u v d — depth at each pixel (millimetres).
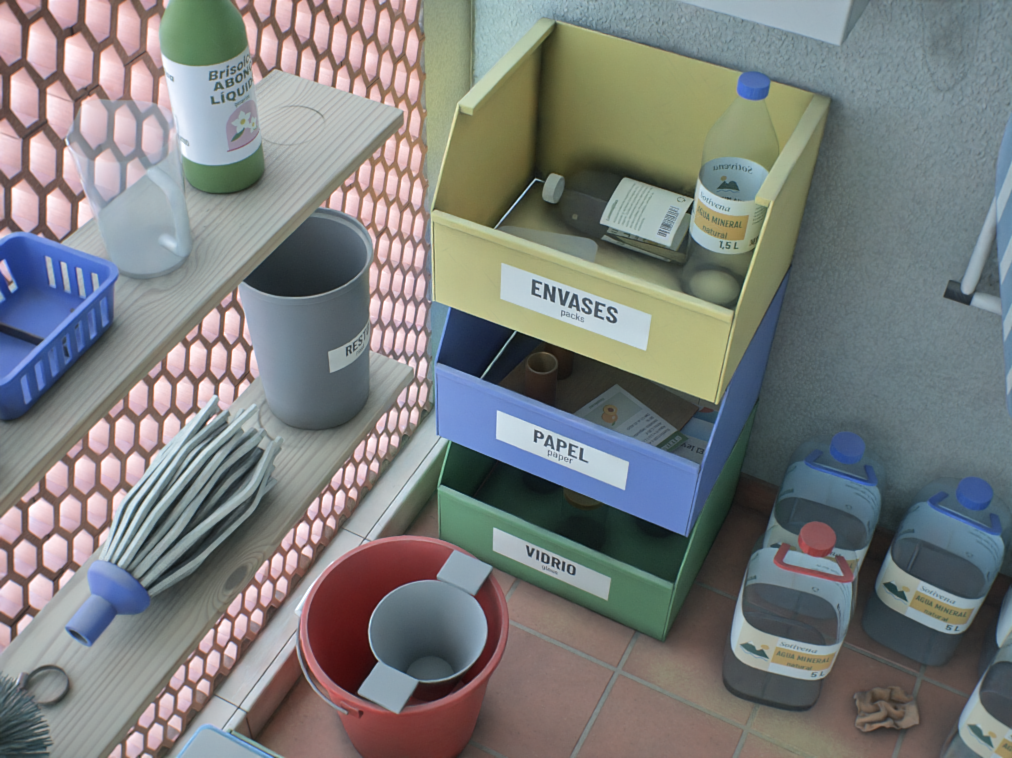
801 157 1429
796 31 1325
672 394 1858
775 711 1807
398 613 1645
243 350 1456
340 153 1187
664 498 1657
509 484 2089
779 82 1532
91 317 1011
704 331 1428
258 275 1384
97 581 1189
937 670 1862
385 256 1718
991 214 1456
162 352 1003
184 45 1024
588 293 1473
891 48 1433
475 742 1760
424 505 2062
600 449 1653
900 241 1598
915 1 1382
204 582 1279
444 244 1534
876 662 1870
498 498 2067
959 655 1882
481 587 1674
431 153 1734
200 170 1116
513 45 1689
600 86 1647
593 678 1838
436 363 1698
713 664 1861
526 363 1762
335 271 1417
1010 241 1425
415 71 1602
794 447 1934
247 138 1107
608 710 1801
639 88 1620
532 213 1746
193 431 1275
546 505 2060
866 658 1874
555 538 1826
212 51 1029
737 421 1742
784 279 1672
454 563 1654
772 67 1523
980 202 1506
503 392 1662
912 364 1718
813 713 1806
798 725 1791
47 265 1060
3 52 973
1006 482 1774
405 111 1621
